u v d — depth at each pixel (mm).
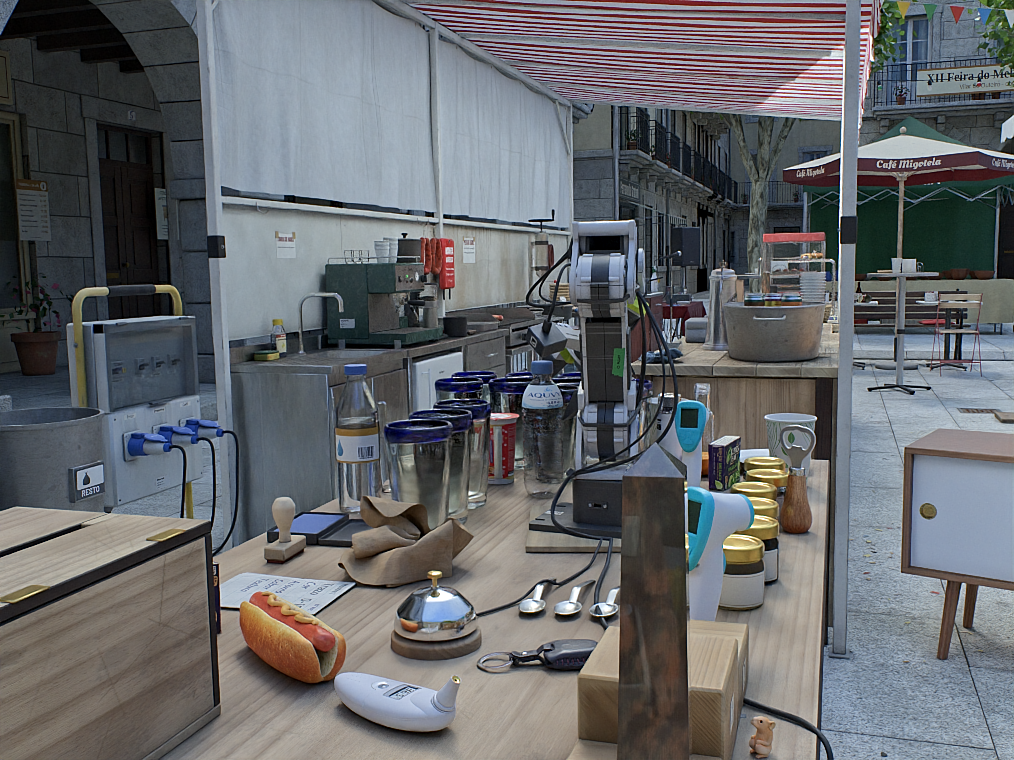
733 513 933
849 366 2984
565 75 7099
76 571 667
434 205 5597
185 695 770
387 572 1128
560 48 5987
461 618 931
